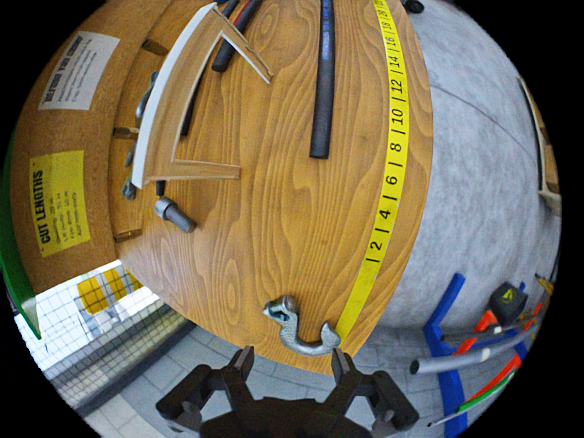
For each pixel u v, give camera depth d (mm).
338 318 177
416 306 894
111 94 227
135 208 274
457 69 389
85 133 206
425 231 807
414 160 120
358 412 388
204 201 203
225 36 68
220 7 124
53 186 150
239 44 83
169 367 535
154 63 194
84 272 265
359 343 175
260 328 221
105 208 336
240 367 93
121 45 143
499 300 449
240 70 151
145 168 76
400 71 98
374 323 163
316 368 209
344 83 123
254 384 576
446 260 772
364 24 88
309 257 173
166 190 226
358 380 70
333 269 167
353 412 394
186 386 59
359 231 151
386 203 137
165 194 228
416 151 117
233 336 249
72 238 229
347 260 160
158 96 62
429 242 807
